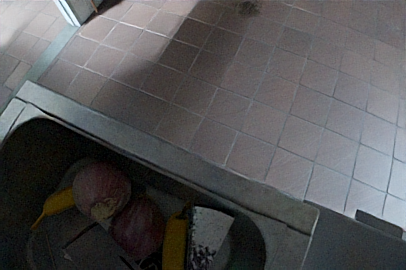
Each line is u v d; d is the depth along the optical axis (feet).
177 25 4.778
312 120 3.984
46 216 1.061
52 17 4.996
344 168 3.681
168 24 4.792
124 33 4.730
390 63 4.419
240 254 0.984
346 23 4.793
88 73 4.395
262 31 4.694
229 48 4.545
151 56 4.504
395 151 3.760
